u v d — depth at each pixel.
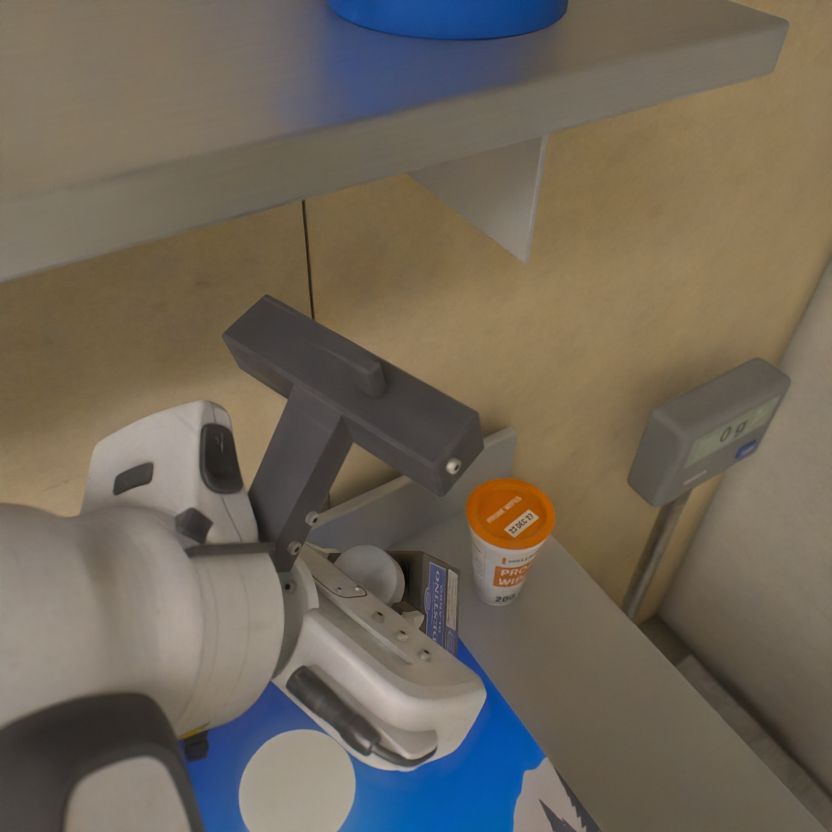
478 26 0.309
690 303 0.956
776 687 1.545
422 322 0.696
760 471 1.370
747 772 0.680
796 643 1.450
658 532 1.187
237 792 0.654
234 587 0.268
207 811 0.643
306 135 0.245
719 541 1.532
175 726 0.252
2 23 0.314
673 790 0.667
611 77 0.304
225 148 0.234
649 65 0.311
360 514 0.775
